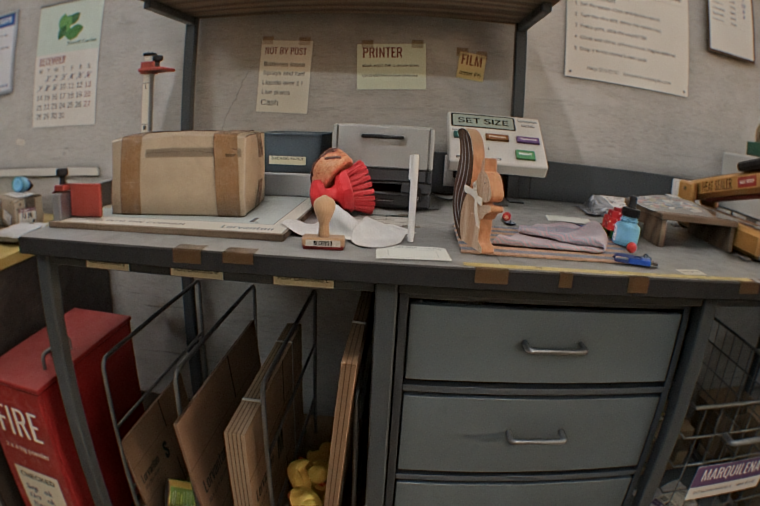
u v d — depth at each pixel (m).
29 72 1.388
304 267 0.697
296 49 1.351
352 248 0.756
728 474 0.813
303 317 1.545
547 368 0.791
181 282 1.540
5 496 0.897
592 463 0.836
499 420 0.819
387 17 1.320
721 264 0.778
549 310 0.769
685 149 1.356
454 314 0.776
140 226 0.779
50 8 1.327
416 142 1.050
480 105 1.367
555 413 0.812
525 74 1.274
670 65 1.293
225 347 1.586
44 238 0.716
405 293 0.742
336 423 0.772
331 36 1.340
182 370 1.619
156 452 1.063
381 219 0.974
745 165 0.850
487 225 0.758
